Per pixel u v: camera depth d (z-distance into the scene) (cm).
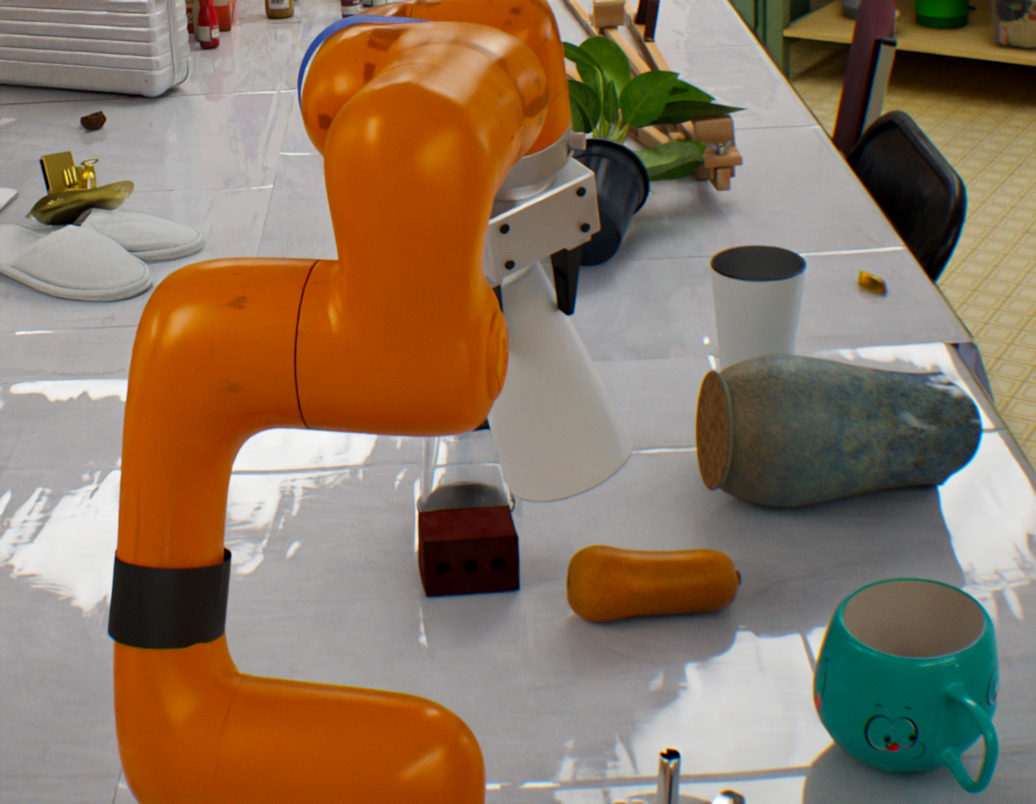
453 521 135.5
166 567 77.8
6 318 197.3
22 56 289.6
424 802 73.1
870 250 192.9
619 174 197.2
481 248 75.0
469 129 74.2
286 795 74.4
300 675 125.8
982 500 138.0
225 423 78.7
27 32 287.7
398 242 73.6
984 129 452.0
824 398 135.9
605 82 216.1
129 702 77.4
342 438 162.1
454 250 73.6
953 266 366.2
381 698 76.6
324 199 227.0
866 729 103.1
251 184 235.3
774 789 106.8
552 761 112.8
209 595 79.1
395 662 126.3
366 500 150.4
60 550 146.5
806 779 107.3
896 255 190.7
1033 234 378.3
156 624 77.3
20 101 286.0
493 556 133.0
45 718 123.0
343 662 126.9
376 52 86.9
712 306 182.8
